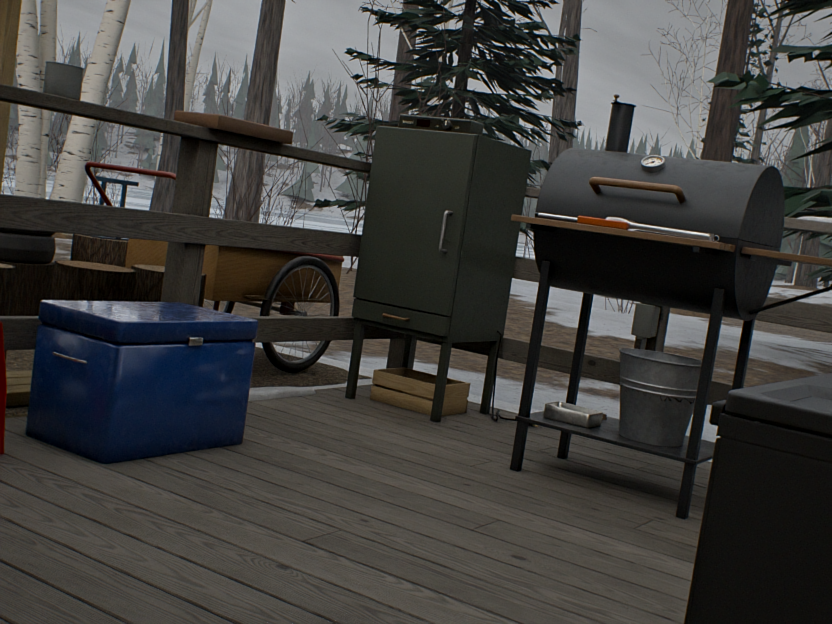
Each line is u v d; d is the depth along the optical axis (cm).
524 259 415.2
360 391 425.9
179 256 333.8
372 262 394.9
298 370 448.1
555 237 312.8
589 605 213.0
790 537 89.2
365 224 396.8
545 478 319.6
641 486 327.9
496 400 455.2
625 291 311.3
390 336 434.0
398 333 438.6
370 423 364.3
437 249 379.0
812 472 88.2
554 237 313.0
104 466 263.1
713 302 289.6
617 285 310.4
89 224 296.7
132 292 348.1
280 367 438.4
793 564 89.1
